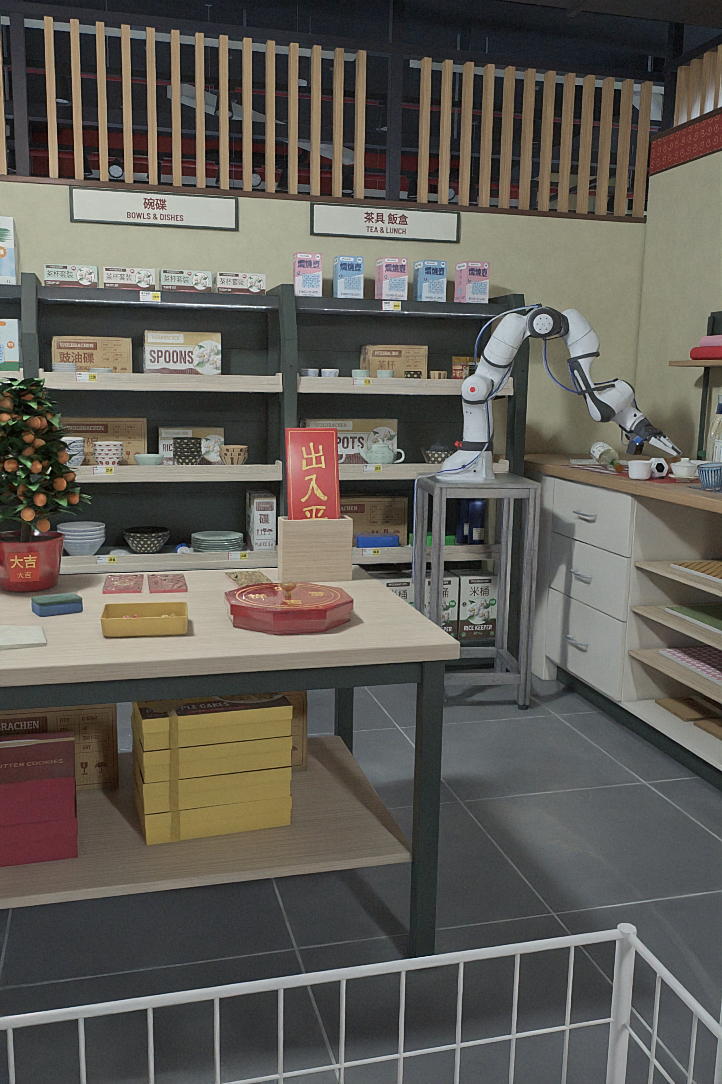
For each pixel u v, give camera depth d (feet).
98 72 12.070
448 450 13.032
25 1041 5.823
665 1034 5.990
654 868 8.036
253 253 12.898
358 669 6.138
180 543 13.271
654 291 14.094
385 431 13.307
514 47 19.191
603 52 19.388
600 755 10.448
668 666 10.422
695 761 9.983
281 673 6.010
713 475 9.654
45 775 6.297
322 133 16.965
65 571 11.656
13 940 6.855
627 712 11.277
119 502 12.962
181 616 6.172
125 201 12.324
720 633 9.779
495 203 26.577
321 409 13.445
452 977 6.522
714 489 9.738
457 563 14.388
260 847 6.593
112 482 12.892
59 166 26.973
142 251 12.535
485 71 13.397
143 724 6.434
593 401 11.330
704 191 12.864
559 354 14.283
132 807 7.166
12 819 6.225
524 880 7.805
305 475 7.913
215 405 13.061
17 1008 6.124
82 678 5.582
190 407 12.980
